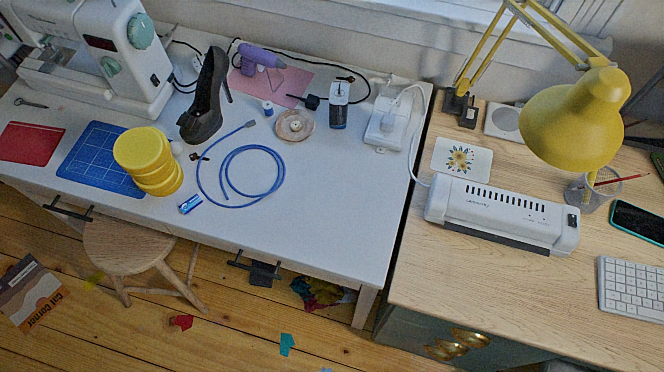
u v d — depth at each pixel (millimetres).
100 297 1651
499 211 939
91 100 1099
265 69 1194
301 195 1012
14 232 1775
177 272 1698
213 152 1068
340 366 1539
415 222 997
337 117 1054
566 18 911
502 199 952
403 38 1083
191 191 1016
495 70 1108
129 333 1589
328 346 1571
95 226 1308
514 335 880
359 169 1046
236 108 1132
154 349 1564
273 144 1079
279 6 1113
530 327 888
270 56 1070
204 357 1552
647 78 996
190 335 1587
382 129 1066
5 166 1046
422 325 1076
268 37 1249
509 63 1053
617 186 1044
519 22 947
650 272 925
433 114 1144
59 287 1664
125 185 1020
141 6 935
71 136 1088
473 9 966
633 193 1035
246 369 1533
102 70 1004
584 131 579
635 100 832
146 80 1020
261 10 1144
